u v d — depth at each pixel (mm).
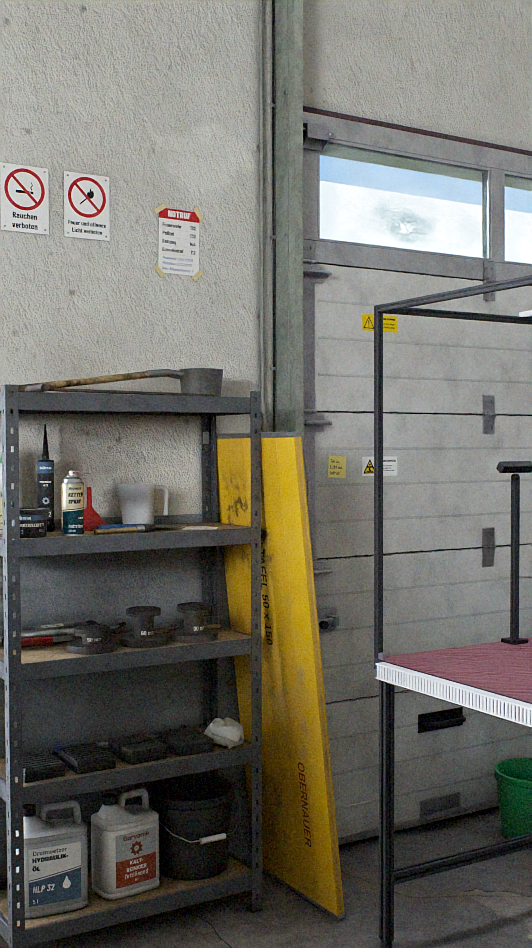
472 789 4104
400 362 3862
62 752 3091
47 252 3217
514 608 3236
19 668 2863
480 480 4081
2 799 3188
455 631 4036
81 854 3021
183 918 3234
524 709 2468
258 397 3234
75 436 3282
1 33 3124
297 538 3138
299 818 3338
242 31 3551
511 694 2574
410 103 3934
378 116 3858
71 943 3071
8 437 2831
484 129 4127
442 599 3998
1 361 3151
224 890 3218
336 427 3722
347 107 3784
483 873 3566
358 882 3498
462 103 4064
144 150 3378
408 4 3913
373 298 3791
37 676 2892
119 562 3368
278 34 3596
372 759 3844
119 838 3084
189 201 3464
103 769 3031
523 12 4217
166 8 3402
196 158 3472
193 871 3221
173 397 3085
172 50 3417
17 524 2850
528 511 4219
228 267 3545
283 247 3596
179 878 3228
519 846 3291
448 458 3995
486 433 4088
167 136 3417
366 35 3818
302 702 3233
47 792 2915
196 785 3458
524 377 4189
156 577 3437
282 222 3598
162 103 3405
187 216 3459
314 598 3141
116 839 3079
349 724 3786
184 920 3220
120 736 3385
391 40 3878
